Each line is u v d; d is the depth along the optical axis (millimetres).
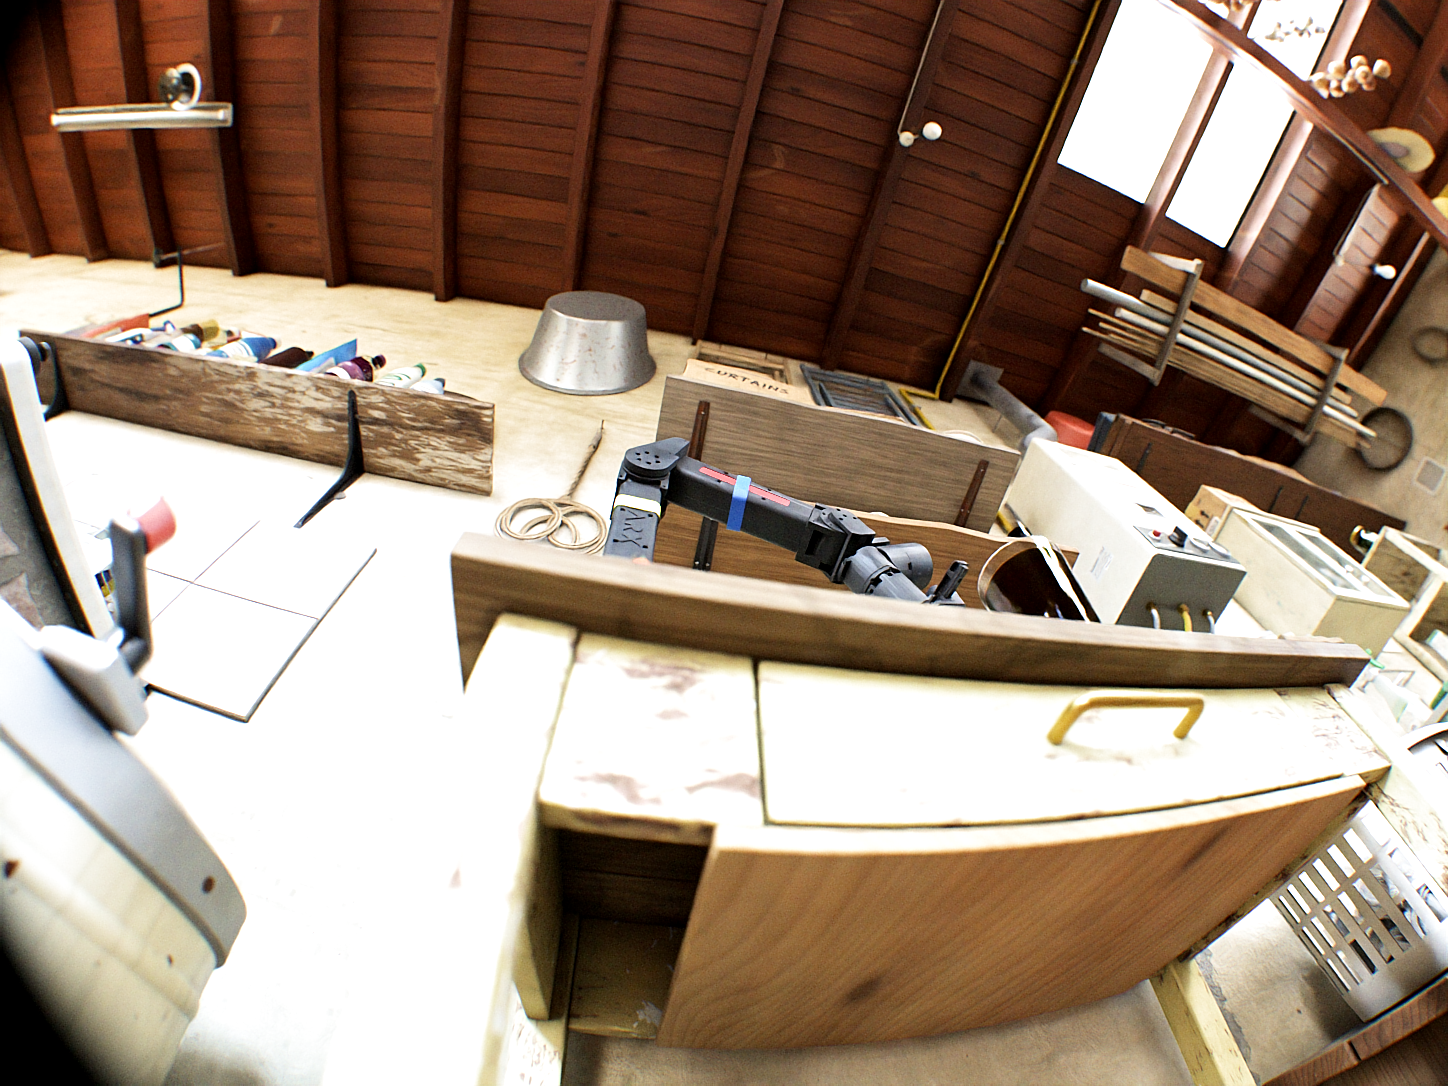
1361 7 1507
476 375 1693
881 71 1982
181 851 166
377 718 632
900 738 290
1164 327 2208
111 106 1497
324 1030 319
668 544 1038
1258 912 642
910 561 716
